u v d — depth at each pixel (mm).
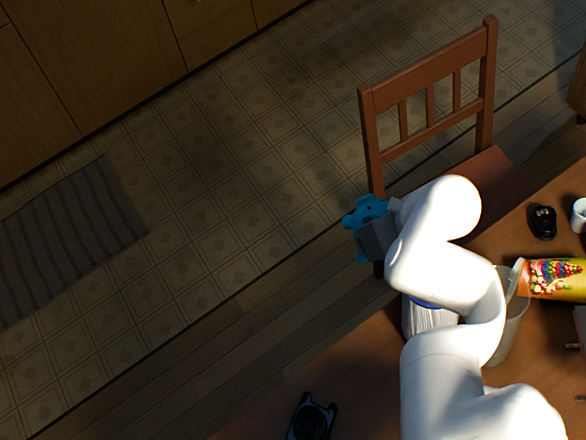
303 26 2689
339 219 2160
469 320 747
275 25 2721
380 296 1988
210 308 2065
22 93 2167
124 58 2311
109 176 2416
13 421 1972
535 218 1220
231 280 2106
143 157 2452
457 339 616
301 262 2098
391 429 1092
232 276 2113
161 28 2319
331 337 1945
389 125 2336
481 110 1608
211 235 2212
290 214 2204
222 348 1985
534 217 1224
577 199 1263
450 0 2625
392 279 740
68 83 2245
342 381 1150
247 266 2124
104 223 2308
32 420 1964
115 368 2009
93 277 2202
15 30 2009
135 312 2103
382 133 2322
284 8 2598
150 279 2160
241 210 2247
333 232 2138
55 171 2490
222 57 2671
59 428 1936
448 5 2611
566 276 1106
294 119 2427
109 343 2059
